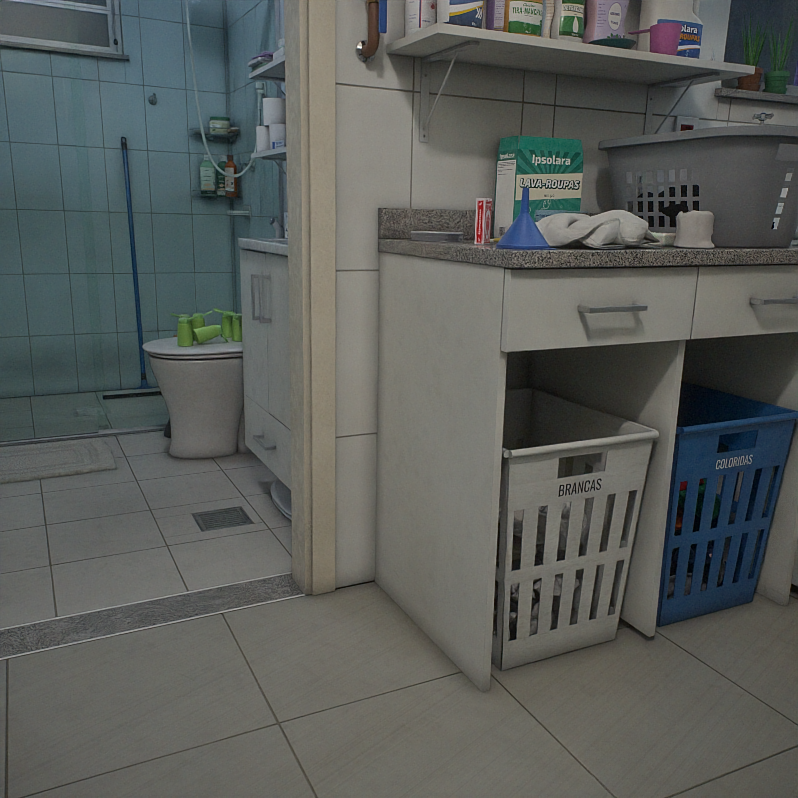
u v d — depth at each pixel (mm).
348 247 1793
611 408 1800
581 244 1490
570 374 1925
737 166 1605
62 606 1871
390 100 1762
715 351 2070
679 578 1815
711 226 1584
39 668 1622
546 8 1797
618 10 1865
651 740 1440
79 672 1610
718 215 1661
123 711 1489
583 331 1455
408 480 1792
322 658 1673
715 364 2073
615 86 2025
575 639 1714
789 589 1949
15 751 1380
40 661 1646
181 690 1555
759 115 2192
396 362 1796
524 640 1644
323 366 1817
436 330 1610
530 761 1376
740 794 1315
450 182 1873
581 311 1429
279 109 2991
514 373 2067
